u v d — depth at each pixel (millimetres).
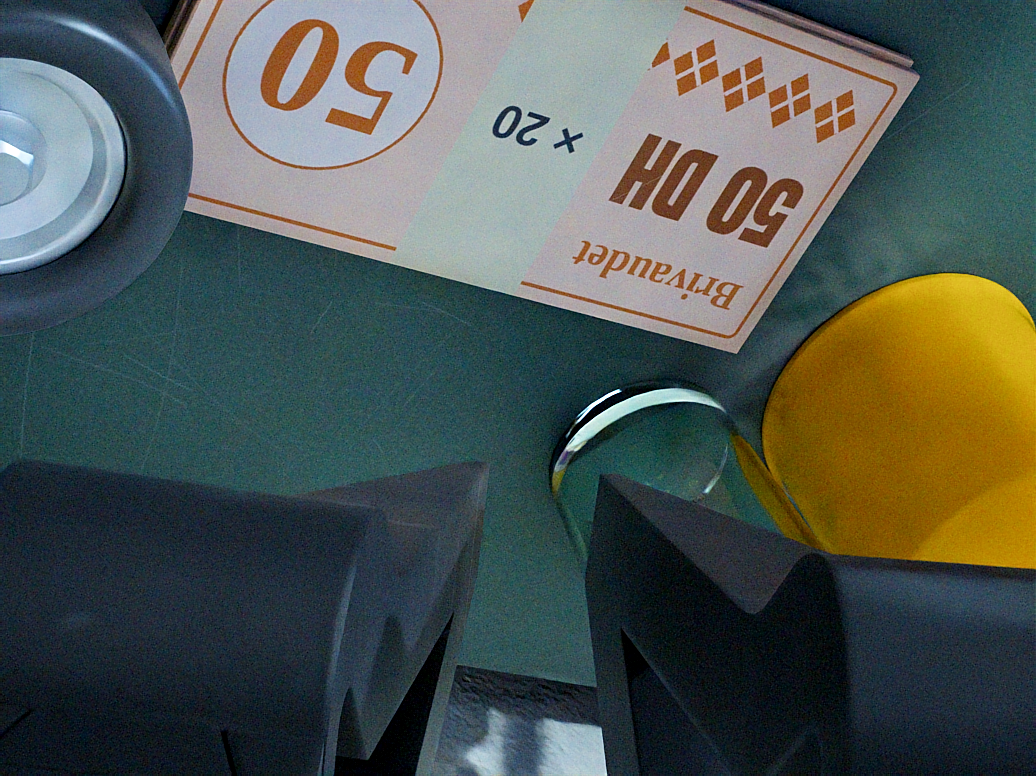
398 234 383
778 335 443
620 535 164
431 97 366
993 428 410
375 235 382
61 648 99
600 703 166
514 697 543
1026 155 432
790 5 388
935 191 431
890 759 101
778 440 453
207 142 357
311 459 423
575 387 433
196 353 396
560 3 362
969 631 103
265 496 107
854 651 102
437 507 149
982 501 400
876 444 422
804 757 111
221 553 102
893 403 424
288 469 422
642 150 389
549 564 466
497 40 363
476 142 376
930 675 102
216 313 391
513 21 362
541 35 365
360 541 103
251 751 98
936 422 416
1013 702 102
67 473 106
